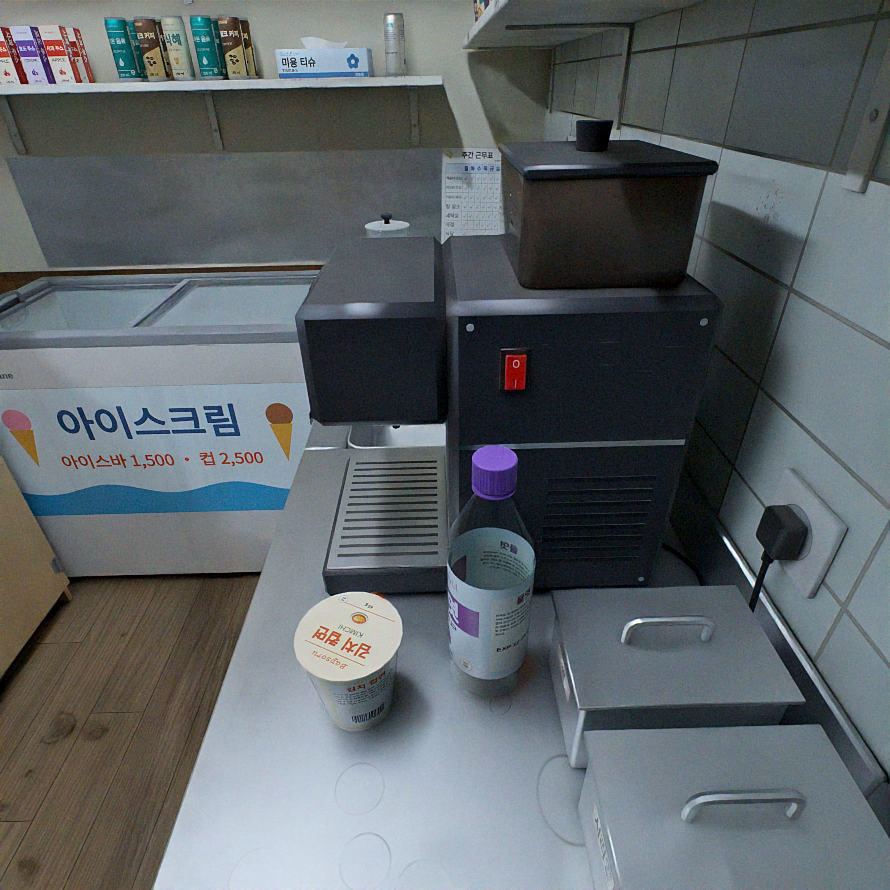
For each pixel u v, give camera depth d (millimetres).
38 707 1478
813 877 343
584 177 443
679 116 738
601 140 505
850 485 446
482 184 1724
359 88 1586
